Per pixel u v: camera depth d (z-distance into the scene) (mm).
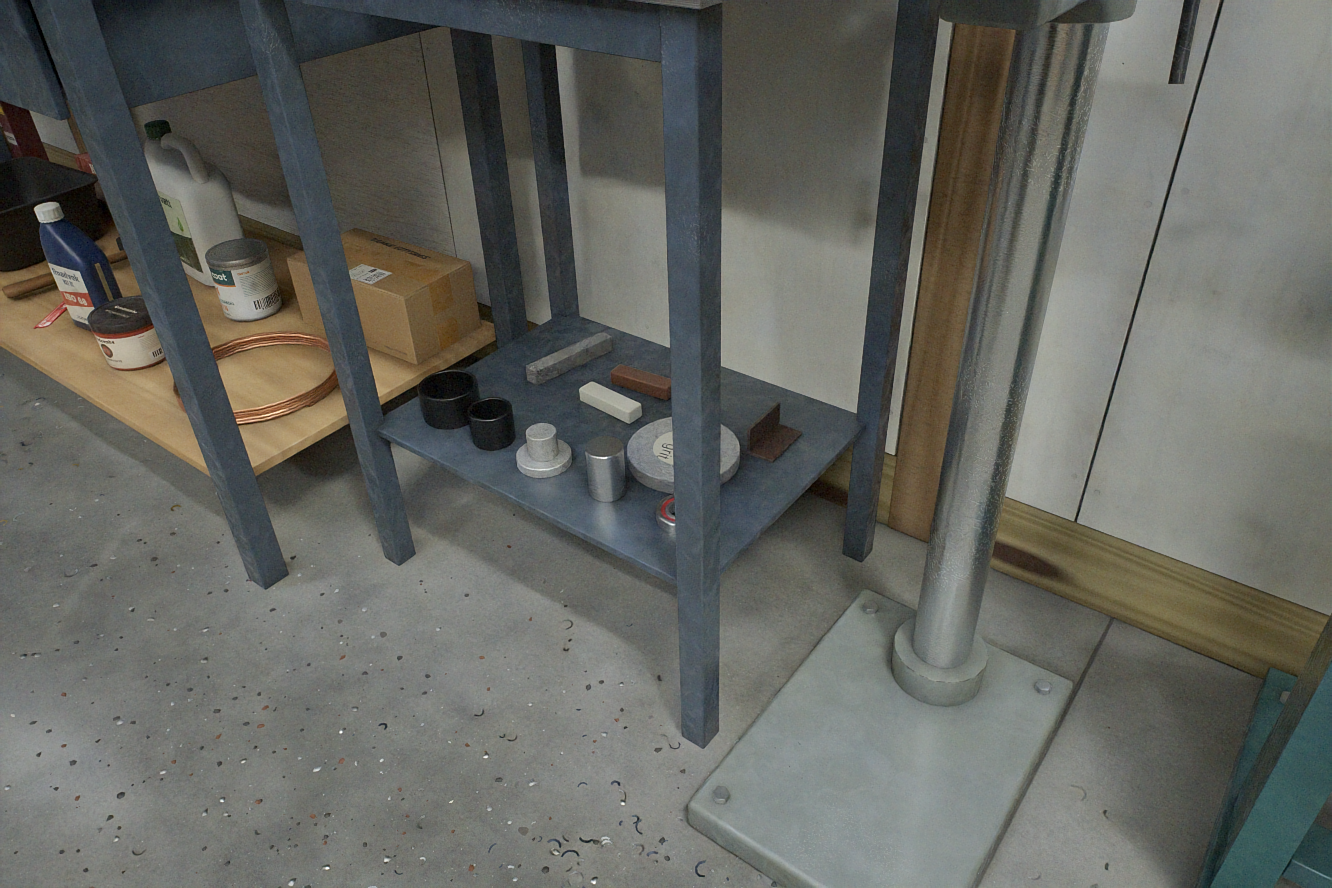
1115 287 1140
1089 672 1293
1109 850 1084
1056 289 1185
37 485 1700
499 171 1566
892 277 1204
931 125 1182
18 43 1052
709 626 1095
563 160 1495
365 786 1179
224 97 2129
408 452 1751
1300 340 1046
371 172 1930
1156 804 1129
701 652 1107
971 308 941
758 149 1350
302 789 1178
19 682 1330
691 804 1098
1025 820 1117
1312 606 1180
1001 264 887
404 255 1714
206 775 1198
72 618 1429
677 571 1059
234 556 1532
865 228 1307
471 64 1455
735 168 1390
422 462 1725
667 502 1190
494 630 1385
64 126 2708
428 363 1659
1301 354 1052
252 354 1701
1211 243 1054
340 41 1312
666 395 1399
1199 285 1082
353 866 1093
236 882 1081
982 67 1113
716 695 1181
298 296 1760
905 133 1103
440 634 1382
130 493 1674
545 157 1474
